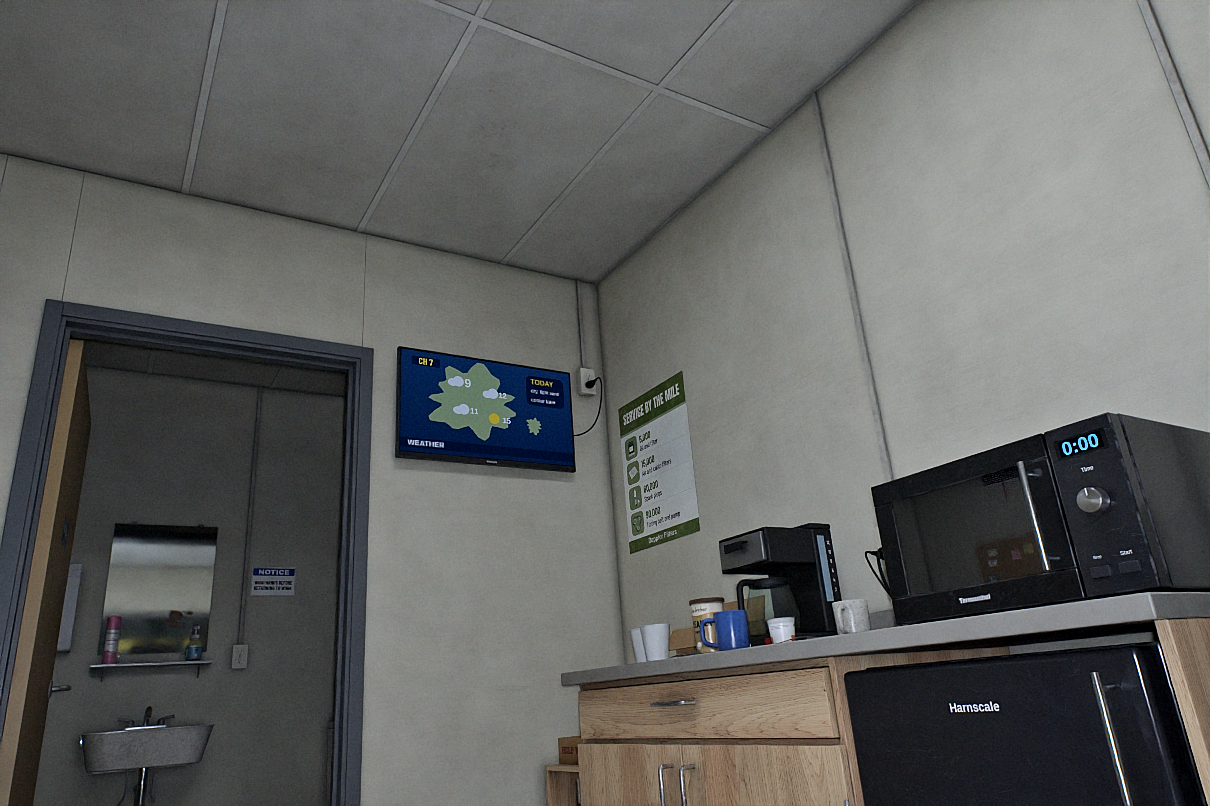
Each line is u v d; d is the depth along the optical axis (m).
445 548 2.943
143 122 2.534
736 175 2.934
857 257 2.388
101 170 2.733
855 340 2.356
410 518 2.913
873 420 2.264
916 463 2.125
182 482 4.211
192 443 4.298
